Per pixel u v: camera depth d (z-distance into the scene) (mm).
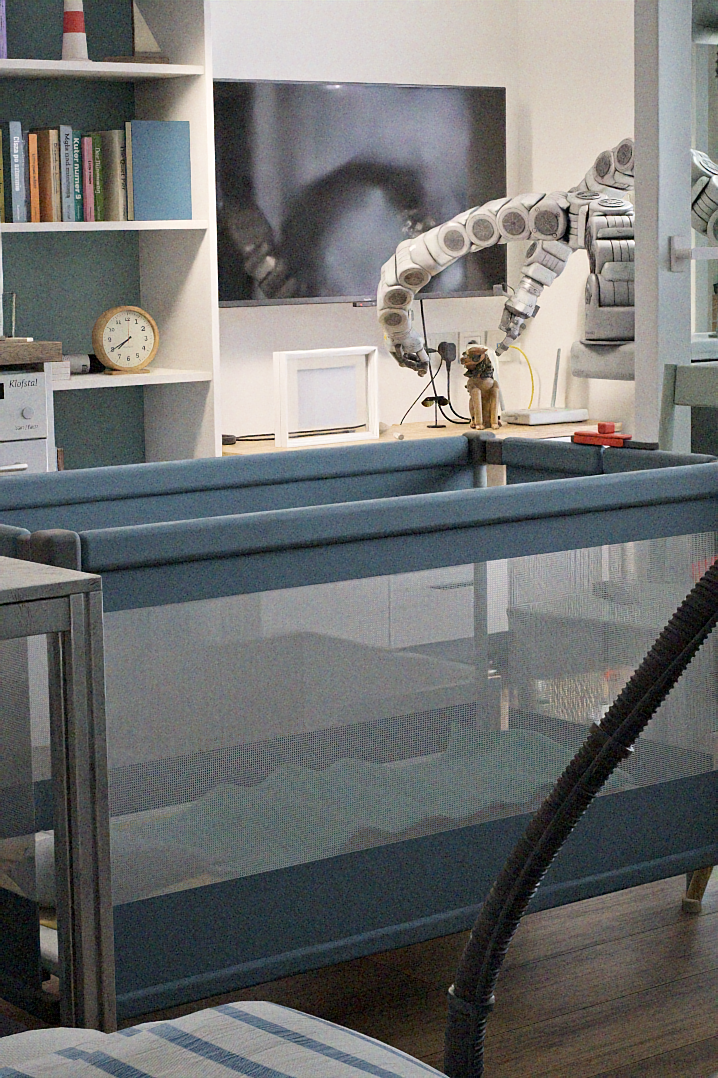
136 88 5117
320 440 5179
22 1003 2803
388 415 5671
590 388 5719
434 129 5523
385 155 5440
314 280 5348
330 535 2881
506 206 4955
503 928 1724
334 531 2884
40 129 4904
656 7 4216
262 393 5431
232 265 5203
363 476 3699
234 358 5372
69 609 2376
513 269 5875
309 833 2926
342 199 5375
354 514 2901
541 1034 3138
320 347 5522
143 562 2716
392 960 3465
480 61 5740
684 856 3342
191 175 4975
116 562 2691
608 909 3704
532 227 4947
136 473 3420
